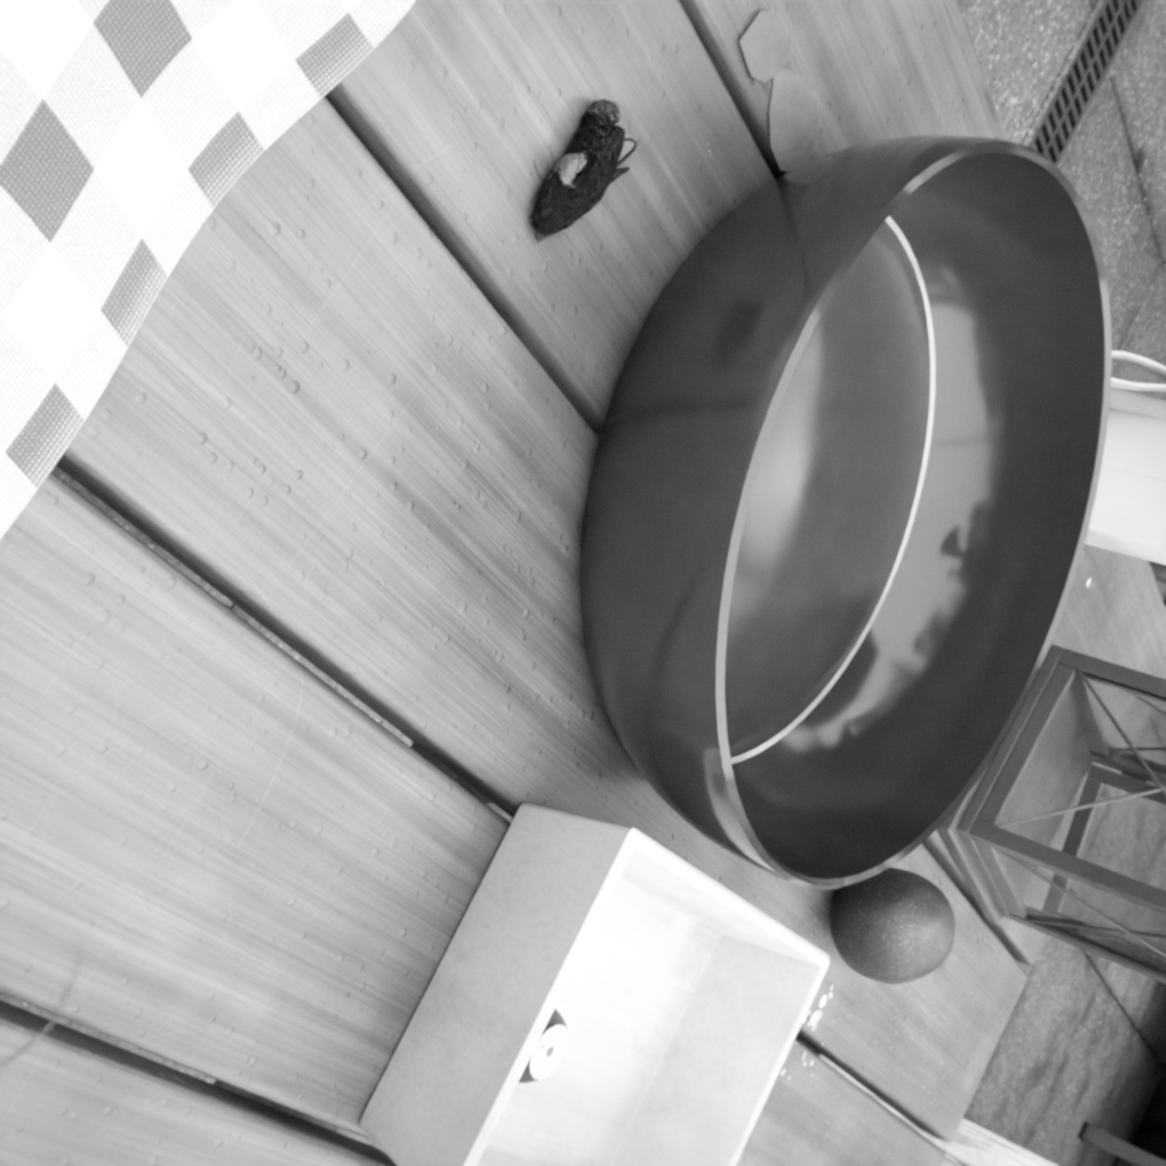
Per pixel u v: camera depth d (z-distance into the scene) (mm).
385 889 629
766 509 758
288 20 487
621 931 756
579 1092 765
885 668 860
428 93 539
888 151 647
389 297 550
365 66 515
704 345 609
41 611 477
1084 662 1044
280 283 513
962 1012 1142
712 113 657
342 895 611
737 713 787
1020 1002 3542
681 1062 811
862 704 849
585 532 656
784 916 893
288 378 525
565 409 636
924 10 759
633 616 625
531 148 583
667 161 644
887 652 863
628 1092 800
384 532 577
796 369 746
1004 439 854
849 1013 994
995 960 1165
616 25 600
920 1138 1147
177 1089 572
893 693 853
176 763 532
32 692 482
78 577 484
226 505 520
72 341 460
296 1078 618
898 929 877
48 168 440
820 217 615
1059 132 2588
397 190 541
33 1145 527
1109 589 1143
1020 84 2445
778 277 604
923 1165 1166
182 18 459
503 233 584
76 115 442
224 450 513
